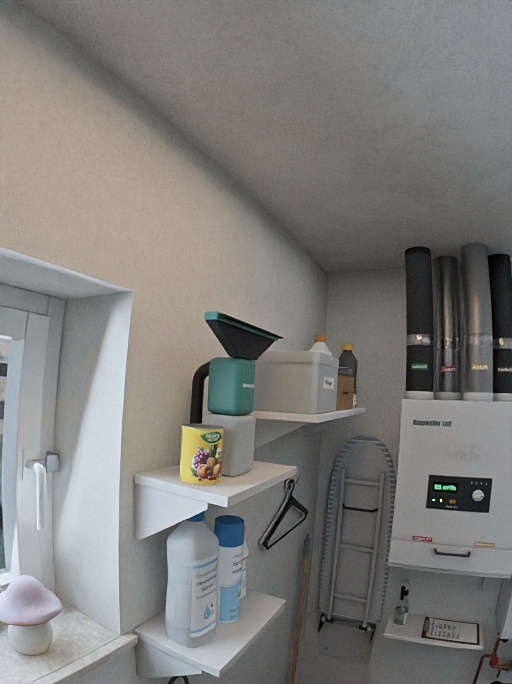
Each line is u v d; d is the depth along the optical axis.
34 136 0.476
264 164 0.911
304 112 0.702
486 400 1.170
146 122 0.690
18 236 0.470
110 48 0.531
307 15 0.463
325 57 0.548
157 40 0.521
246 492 0.625
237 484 0.654
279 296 1.270
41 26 0.446
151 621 0.666
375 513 1.479
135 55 0.553
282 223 1.265
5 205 0.448
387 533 1.441
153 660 0.601
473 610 1.242
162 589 0.720
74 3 0.423
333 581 1.490
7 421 0.670
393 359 1.580
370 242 1.363
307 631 1.559
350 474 1.556
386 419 1.559
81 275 0.585
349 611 1.450
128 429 0.665
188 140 0.816
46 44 0.463
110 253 0.628
